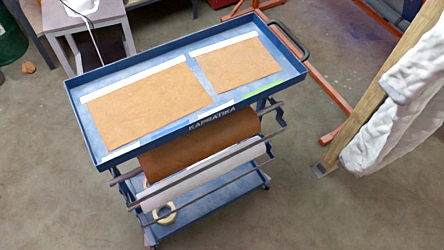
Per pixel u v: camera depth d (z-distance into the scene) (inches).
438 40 30.00
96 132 35.69
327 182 71.62
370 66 90.79
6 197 68.57
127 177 42.05
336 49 94.22
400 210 68.36
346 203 69.05
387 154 53.42
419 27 38.12
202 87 39.27
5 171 71.82
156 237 60.22
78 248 63.22
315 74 86.01
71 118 79.78
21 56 90.92
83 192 69.49
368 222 66.89
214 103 38.09
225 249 63.61
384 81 36.98
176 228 61.19
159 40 95.10
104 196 69.09
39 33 78.46
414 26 38.64
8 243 63.48
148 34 96.43
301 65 39.78
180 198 64.41
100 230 65.19
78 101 37.96
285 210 68.06
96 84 39.39
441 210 68.48
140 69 40.80
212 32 43.80
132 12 101.80
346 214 67.75
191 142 43.02
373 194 70.23
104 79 39.84
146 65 41.18
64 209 67.39
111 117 36.72
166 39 95.37
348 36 97.33
